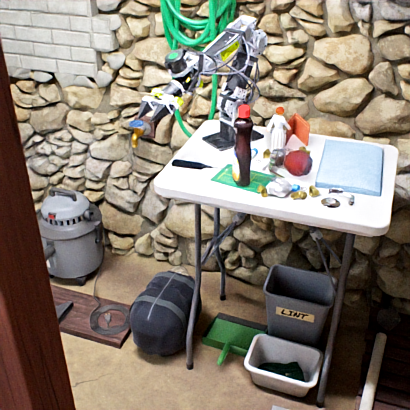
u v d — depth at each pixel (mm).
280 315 2282
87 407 2117
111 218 2828
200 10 2204
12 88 2758
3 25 2546
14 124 594
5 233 614
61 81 2591
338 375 2242
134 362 2305
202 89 2369
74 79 2561
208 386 2199
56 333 765
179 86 1741
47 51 2530
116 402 2136
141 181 2708
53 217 2504
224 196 1708
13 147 600
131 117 2570
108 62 2531
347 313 2548
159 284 2310
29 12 2464
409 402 2024
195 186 1761
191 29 2176
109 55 2449
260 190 1706
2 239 611
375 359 2146
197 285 2152
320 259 2515
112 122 2658
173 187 1756
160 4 2262
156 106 1788
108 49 2416
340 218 1600
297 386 2099
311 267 2608
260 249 2666
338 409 2104
